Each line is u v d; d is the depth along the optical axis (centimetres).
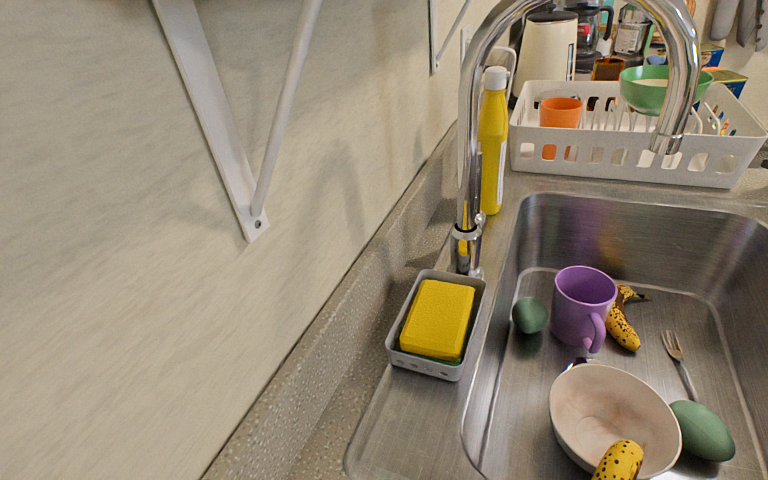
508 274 63.6
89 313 19.9
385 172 52.3
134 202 21.2
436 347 42.4
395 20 48.0
